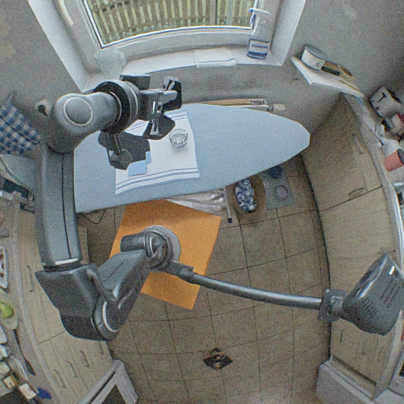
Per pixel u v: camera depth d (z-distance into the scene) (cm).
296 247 131.6
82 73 54.9
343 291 23.0
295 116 98.5
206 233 58.4
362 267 78.2
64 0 19.3
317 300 24.6
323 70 51.7
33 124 60.3
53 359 45.0
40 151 12.8
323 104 85.1
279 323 114.9
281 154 56.0
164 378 100.7
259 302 120.9
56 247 11.8
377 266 12.3
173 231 58.6
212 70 62.9
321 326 110.5
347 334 78.3
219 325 116.5
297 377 95.1
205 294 123.6
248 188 136.9
